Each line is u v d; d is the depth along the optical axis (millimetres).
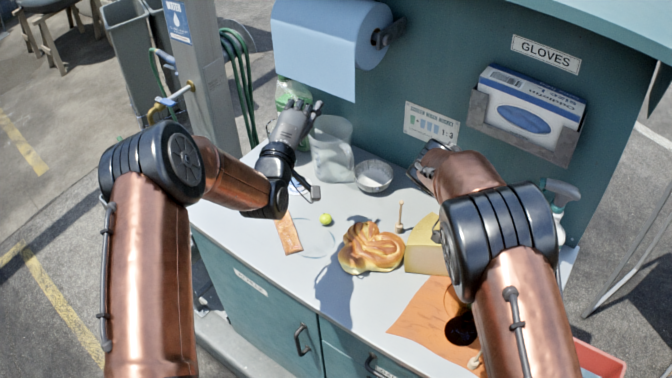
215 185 561
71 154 2845
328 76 983
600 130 809
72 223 2374
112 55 3923
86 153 2843
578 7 519
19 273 2091
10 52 4412
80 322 1894
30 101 3452
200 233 1186
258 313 1291
